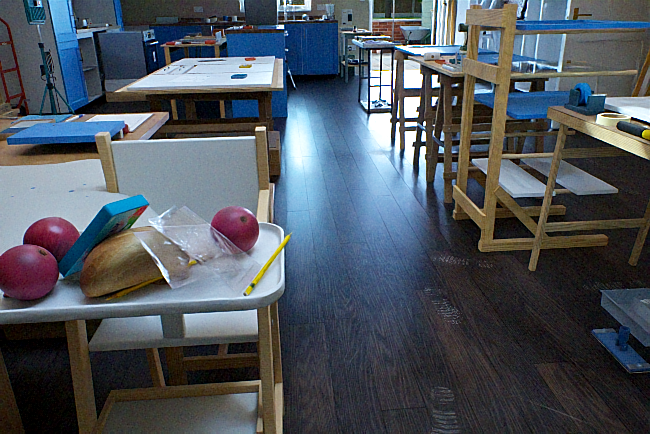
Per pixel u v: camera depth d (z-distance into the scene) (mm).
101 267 700
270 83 2996
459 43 9310
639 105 1922
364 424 1519
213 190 1178
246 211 847
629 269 2372
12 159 1427
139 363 1798
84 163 1349
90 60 6754
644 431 1477
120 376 1735
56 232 784
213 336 970
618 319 1980
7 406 974
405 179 3653
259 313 938
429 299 2158
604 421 1514
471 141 3933
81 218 1019
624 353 1786
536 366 1749
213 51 8531
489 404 1586
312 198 3321
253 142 1146
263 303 711
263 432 989
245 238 830
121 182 1154
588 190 2416
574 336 1902
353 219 2982
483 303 2122
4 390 966
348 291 2229
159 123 1897
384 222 2933
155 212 1186
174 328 957
